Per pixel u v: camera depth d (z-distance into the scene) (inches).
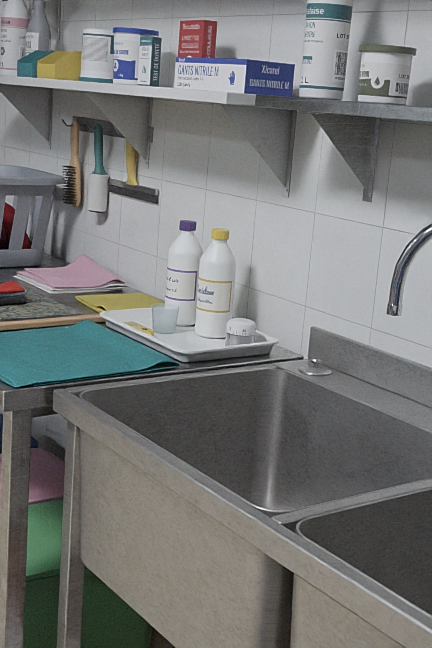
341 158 77.12
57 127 116.86
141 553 61.32
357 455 70.48
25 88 115.49
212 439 75.18
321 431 73.56
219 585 54.29
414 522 54.76
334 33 68.83
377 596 42.47
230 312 84.26
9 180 104.27
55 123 117.22
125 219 105.25
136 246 103.75
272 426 77.71
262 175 85.43
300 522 49.29
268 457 78.17
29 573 75.12
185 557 56.98
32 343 77.43
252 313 87.97
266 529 48.56
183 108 94.73
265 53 83.94
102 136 105.54
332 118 71.12
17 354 73.94
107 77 96.79
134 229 103.85
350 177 76.44
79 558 69.78
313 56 69.44
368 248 75.35
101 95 96.16
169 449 72.98
